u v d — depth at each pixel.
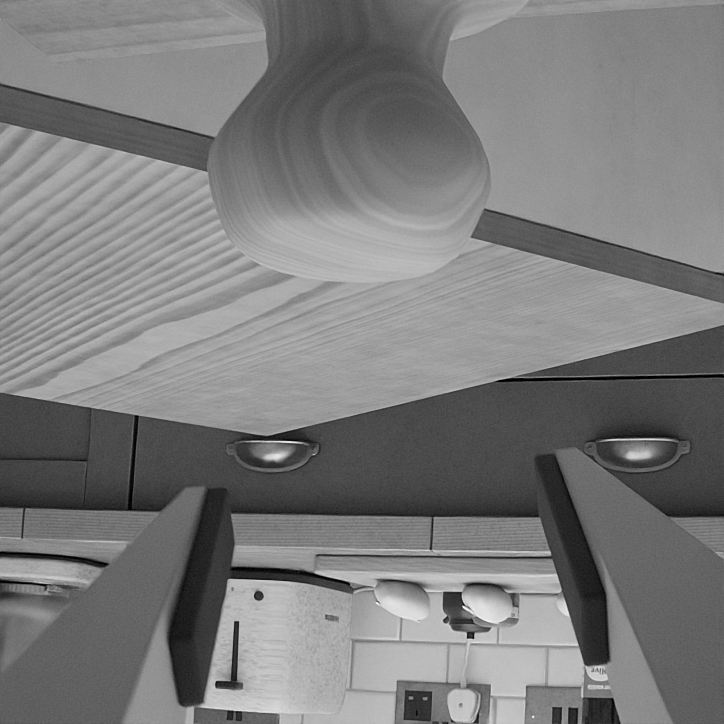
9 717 0.093
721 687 0.087
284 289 1.081
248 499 1.754
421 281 1.042
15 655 1.982
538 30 1.000
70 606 0.113
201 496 0.138
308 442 1.743
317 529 1.676
